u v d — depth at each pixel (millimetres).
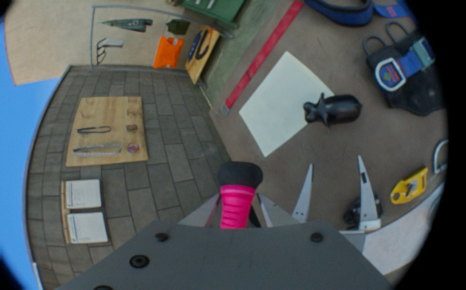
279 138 405
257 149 487
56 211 529
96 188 791
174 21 1315
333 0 151
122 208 831
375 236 159
